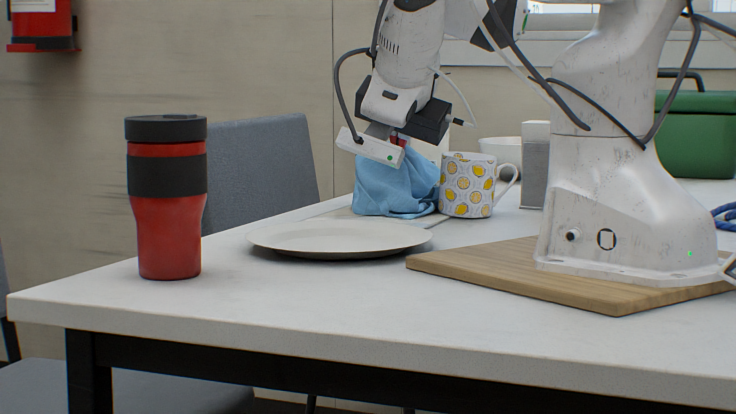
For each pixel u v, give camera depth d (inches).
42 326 127.31
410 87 63.13
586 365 38.50
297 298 47.38
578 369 38.63
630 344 40.42
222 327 44.09
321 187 111.18
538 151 69.62
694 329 42.40
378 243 59.17
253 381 45.96
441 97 105.05
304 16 109.48
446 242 59.60
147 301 46.93
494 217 67.37
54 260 125.41
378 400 43.82
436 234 61.90
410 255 53.15
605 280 47.83
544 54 100.42
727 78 94.85
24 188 125.74
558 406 40.97
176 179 49.69
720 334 41.70
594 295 45.17
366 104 62.96
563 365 38.82
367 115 63.19
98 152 121.15
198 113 115.61
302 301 46.86
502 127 103.11
